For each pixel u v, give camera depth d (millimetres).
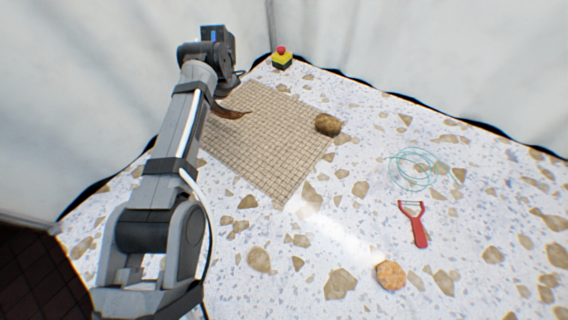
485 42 511
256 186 583
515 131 612
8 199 468
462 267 449
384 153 624
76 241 529
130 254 222
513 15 449
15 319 1109
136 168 646
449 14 524
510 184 547
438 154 611
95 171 598
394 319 408
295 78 847
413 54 638
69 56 450
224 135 694
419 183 564
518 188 539
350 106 741
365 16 639
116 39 493
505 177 558
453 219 506
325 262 472
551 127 546
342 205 543
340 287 443
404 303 421
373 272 455
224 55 338
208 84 301
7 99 389
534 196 525
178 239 197
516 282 428
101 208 577
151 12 517
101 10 449
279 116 728
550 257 448
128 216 206
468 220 503
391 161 607
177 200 227
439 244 478
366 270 458
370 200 546
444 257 462
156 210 210
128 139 626
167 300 189
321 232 508
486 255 459
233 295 446
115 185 616
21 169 474
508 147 610
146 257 499
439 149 620
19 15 368
